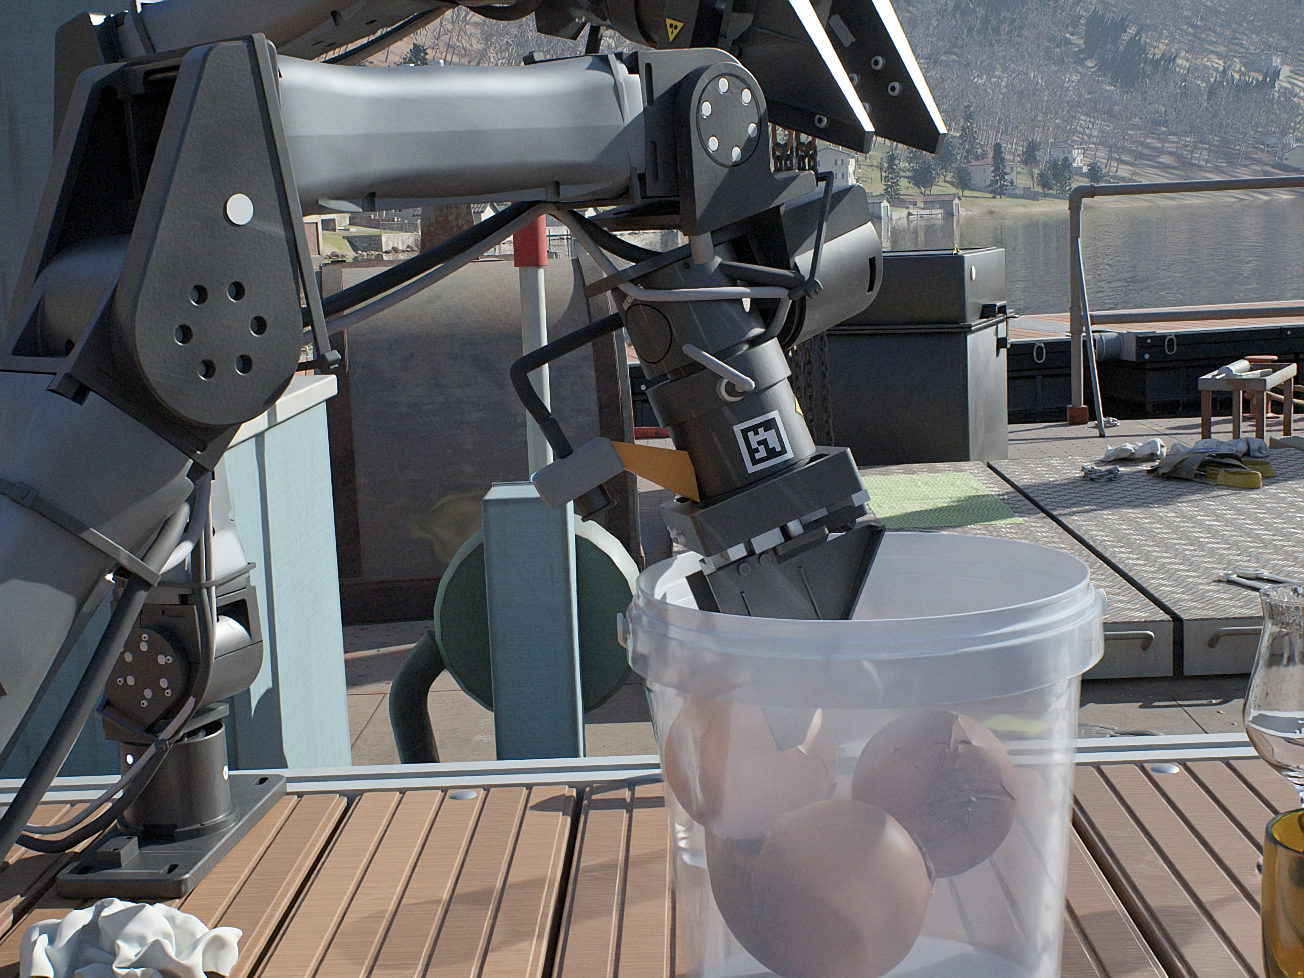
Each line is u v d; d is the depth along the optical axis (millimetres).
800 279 765
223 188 569
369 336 4517
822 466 738
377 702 3737
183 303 562
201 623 993
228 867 1022
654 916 921
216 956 866
